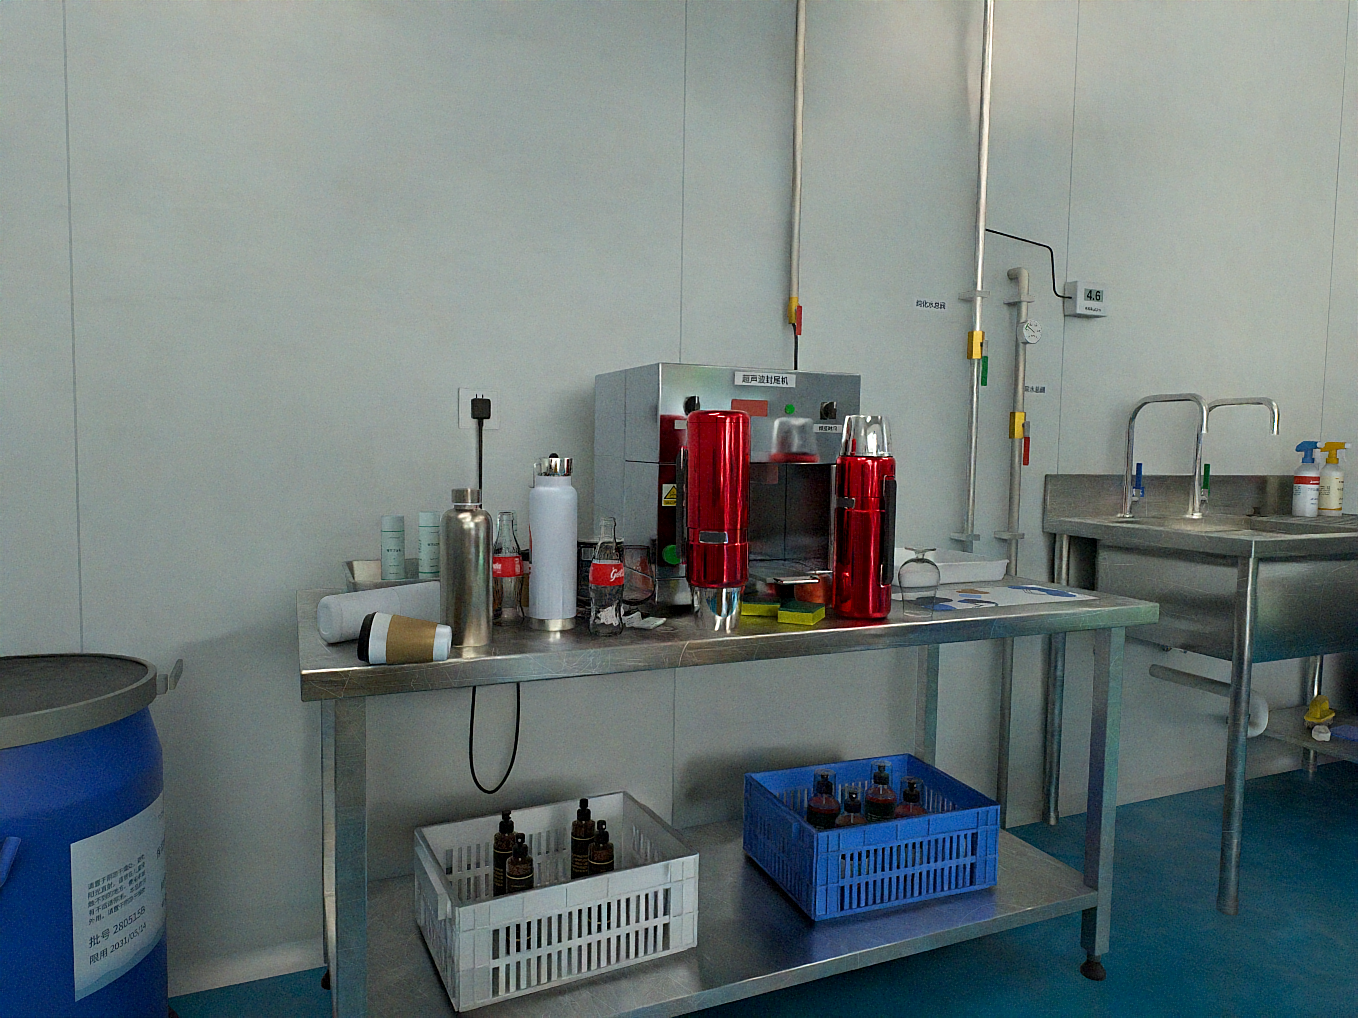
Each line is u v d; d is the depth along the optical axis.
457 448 1.844
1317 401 2.947
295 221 1.695
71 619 1.595
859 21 2.156
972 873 1.792
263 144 1.665
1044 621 1.594
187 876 1.698
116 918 1.196
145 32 1.579
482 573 1.252
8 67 1.505
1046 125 2.409
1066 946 1.888
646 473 1.542
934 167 2.272
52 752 1.129
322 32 1.691
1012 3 2.335
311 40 1.685
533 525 1.360
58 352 1.560
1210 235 2.691
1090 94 2.463
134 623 1.634
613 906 1.448
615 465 1.687
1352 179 2.940
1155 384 2.641
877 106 2.192
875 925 1.617
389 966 1.466
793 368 2.149
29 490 1.557
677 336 2.023
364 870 1.191
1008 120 2.356
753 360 2.104
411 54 1.757
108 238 1.578
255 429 1.692
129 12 1.567
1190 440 2.718
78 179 1.554
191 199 1.624
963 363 2.352
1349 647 2.192
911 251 2.262
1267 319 2.820
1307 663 3.021
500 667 1.205
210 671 1.690
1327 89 2.859
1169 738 2.772
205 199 1.633
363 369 1.761
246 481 1.692
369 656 1.118
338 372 1.743
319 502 1.746
